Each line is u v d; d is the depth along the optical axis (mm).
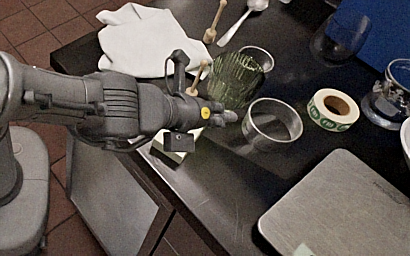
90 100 366
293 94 758
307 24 881
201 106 435
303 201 607
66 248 1430
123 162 865
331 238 572
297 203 605
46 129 1746
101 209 1139
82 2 2287
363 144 690
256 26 877
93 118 371
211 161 668
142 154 676
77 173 1180
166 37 827
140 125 414
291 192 616
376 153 679
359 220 589
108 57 804
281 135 701
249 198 628
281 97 754
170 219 823
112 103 391
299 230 579
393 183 645
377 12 746
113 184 979
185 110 433
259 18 893
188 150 442
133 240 1030
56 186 1579
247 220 606
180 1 929
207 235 602
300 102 746
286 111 701
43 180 1328
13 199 1284
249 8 889
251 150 682
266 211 597
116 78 399
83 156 1074
